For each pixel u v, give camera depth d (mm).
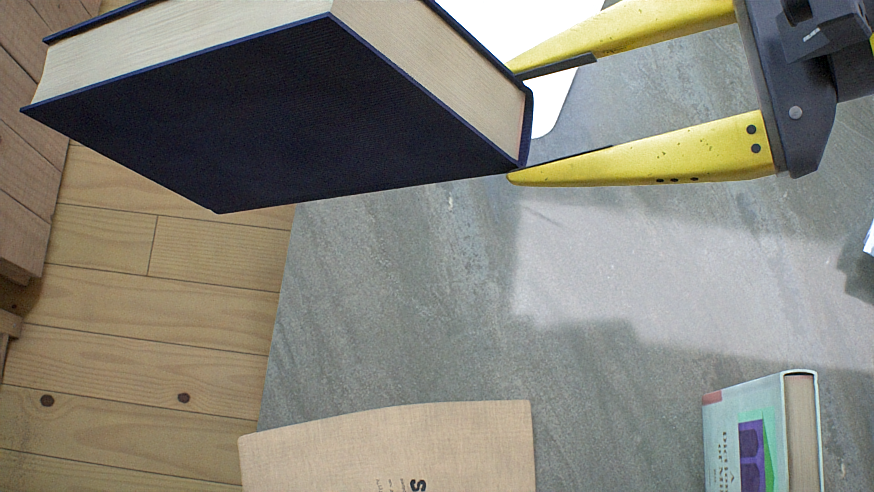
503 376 958
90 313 1817
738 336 969
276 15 398
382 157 490
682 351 965
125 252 1843
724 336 969
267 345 1809
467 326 968
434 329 967
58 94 483
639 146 453
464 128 447
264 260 1844
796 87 425
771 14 432
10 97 1510
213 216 1861
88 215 1858
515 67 481
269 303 1826
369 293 974
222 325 1816
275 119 465
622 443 945
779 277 982
